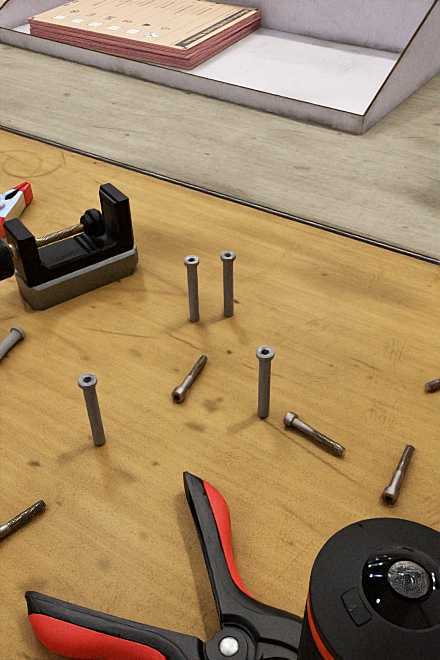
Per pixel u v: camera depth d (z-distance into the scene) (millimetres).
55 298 571
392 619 210
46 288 560
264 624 340
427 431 460
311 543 398
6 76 981
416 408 476
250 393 491
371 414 473
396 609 211
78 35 1039
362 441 455
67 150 810
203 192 725
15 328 534
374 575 219
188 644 333
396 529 239
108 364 518
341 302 569
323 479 432
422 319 549
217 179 735
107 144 807
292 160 764
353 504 418
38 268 549
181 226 665
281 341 533
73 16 1076
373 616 212
